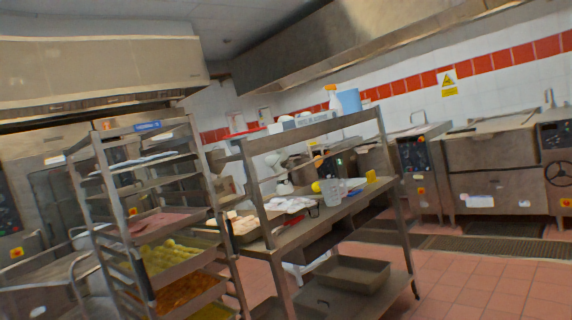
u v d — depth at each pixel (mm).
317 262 2966
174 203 3906
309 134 1680
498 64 3368
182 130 3531
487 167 2886
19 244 2495
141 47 2828
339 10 3233
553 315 1793
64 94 2392
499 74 3386
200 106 4795
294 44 3735
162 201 1742
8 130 2812
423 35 3632
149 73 2856
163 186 4019
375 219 4090
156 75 2897
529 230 2788
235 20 3524
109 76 2627
